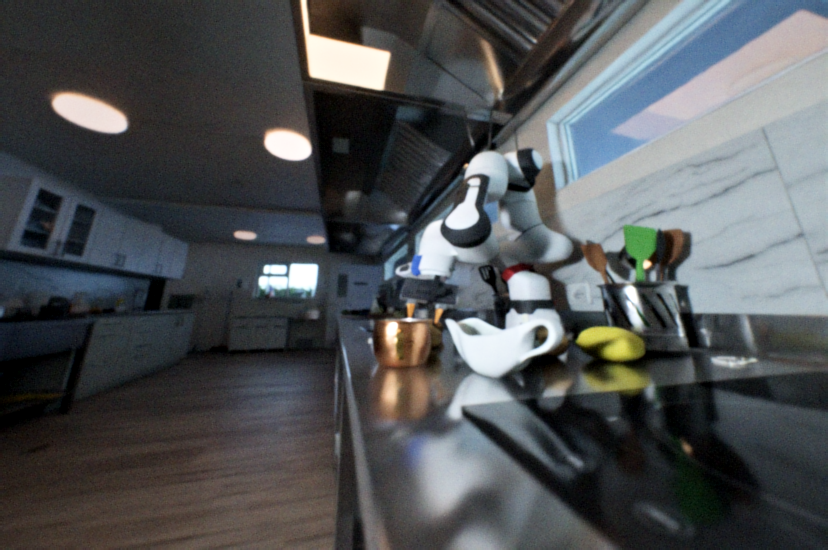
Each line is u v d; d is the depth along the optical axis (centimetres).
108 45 121.1
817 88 46.1
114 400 225.9
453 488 14.0
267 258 536.9
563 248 75.8
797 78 48.2
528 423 20.9
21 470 129.4
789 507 12.1
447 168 169.0
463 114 116.5
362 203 270.4
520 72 100.4
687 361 46.0
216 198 304.7
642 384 32.6
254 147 207.1
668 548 10.1
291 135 189.6
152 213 339.4
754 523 11.2
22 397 181.0
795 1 108.3
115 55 125.9
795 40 124.2
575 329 85.4
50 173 247.0
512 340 32.6
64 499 109.9
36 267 241.0
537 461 15.8
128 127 183.8
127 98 158.2
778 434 19.0
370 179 239.3
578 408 23.9
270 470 129.1
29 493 113.5
